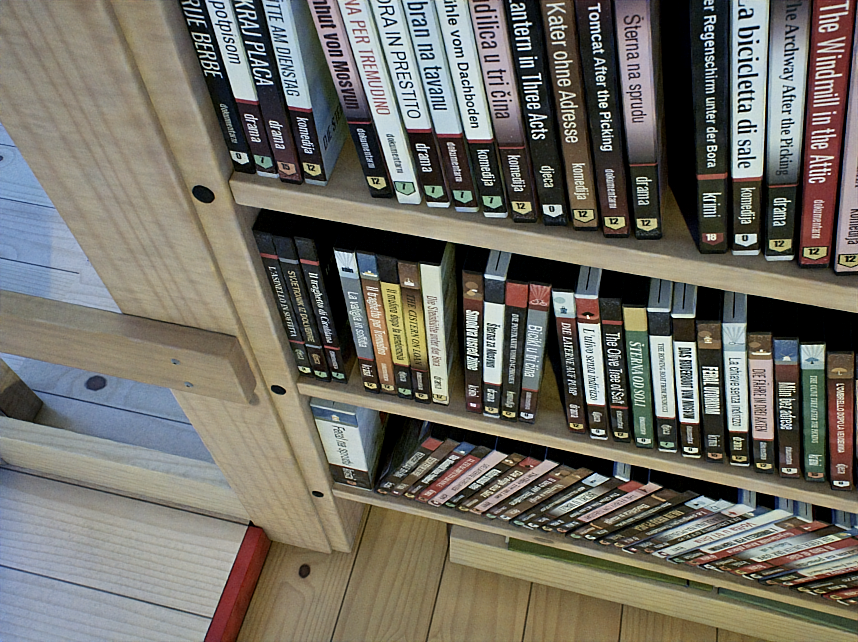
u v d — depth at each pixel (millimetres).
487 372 570
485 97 361
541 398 637
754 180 366
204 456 1055
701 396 529
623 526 757
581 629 979
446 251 492
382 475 830
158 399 1105
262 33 361
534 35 328
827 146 339
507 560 963
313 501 887
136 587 959
